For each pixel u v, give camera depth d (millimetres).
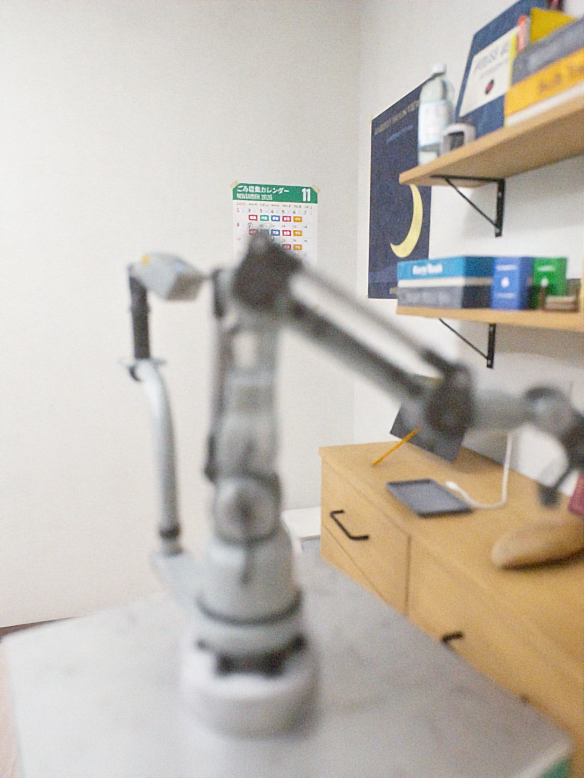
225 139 1737
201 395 1860
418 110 1466
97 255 1693
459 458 1217
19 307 1657
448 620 778
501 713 515
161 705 527
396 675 568
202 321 1818
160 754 470
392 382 473
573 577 705
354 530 1118
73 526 1817
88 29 1579
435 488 1018
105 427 1790
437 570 802
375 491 1016
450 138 1086
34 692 543
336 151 1842
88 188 1653
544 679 590
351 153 1858
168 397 648
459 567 737
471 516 900
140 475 1850
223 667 502
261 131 1763
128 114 1647
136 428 1819
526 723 503
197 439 1883
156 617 671
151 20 1620
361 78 1812
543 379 1054
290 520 1873
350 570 1152
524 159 972
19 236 1624
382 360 469
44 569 1816
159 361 772
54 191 1629
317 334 466
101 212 1674
